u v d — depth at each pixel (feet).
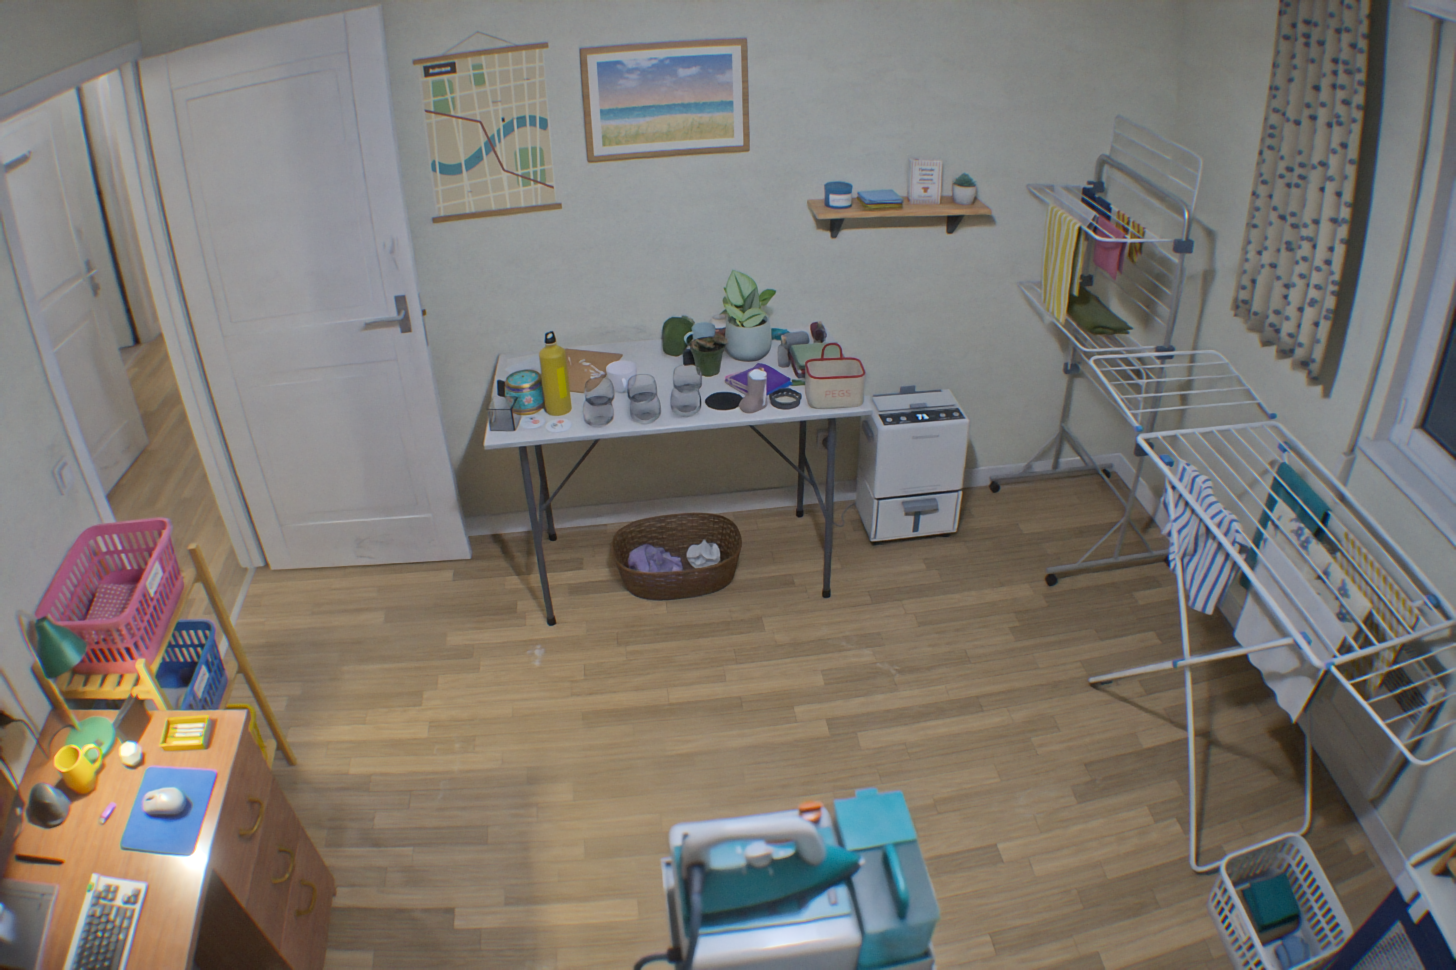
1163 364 9.127
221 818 5.285
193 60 7.752
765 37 8.971
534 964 6.867
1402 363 6.732
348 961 6.762
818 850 3.800
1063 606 10.326
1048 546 11.266
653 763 8.743
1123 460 12.334
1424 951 3.957
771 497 12.085
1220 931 6.470
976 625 10.164
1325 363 7.788
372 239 9.118
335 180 8.704
